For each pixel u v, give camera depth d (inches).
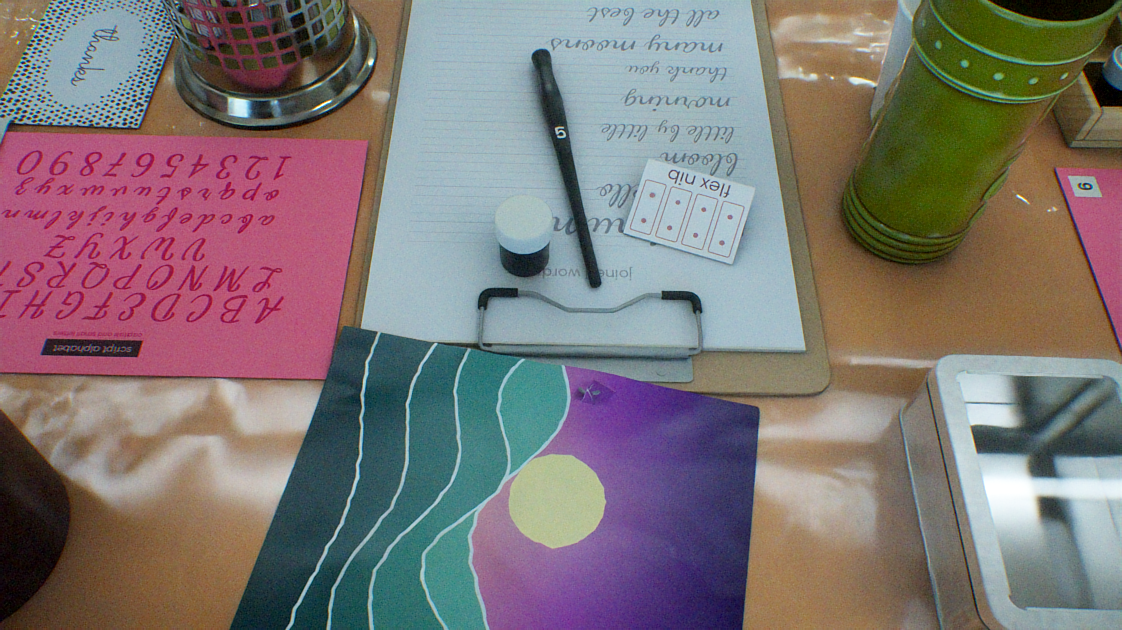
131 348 17.88
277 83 20.69
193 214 19.76
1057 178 20.87
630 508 16.28
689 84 22.02
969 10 14.34
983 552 14.05
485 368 17.58
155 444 16.83
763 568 15.76
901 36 19.31
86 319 18.23
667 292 18.41
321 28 21.27
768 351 18.00
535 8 23.46
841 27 23.62
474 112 21.37
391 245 19.18
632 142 20.93
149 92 21.78
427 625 15.09
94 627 15.02
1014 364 15.91
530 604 15.30
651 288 18.69
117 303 18.46
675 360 17.84
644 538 15.98
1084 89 20.80
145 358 17.77
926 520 16.00
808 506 16.40
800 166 20.93
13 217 19.62
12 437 14.17
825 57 22.98
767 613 15.34
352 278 18.97
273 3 19.01
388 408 17.23
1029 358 15.99
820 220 20.06
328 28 20.54
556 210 19.78
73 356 17.76
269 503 16.25
